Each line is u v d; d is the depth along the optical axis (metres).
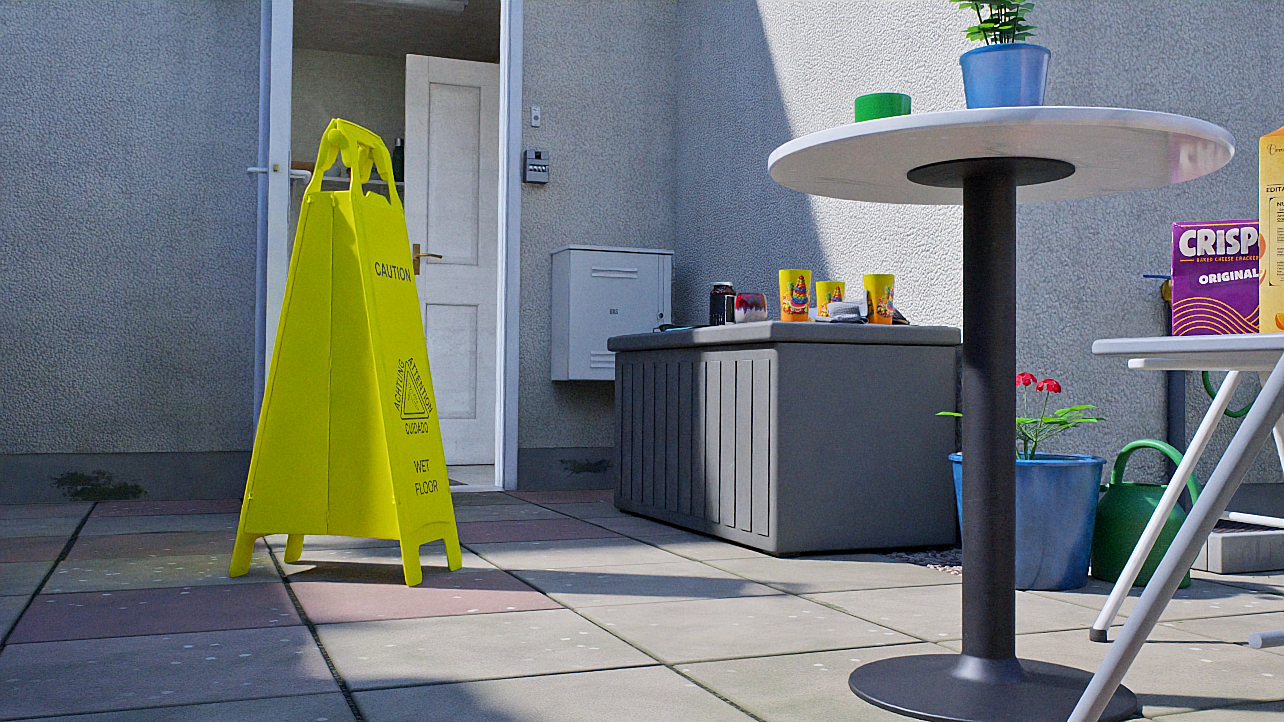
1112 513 2.501
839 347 2.866
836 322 2.890
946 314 3.100
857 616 2.127
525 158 4.549
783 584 2.442
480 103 5.912
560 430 4.611
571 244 4.394
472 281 5.872
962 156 1.506
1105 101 2.997
